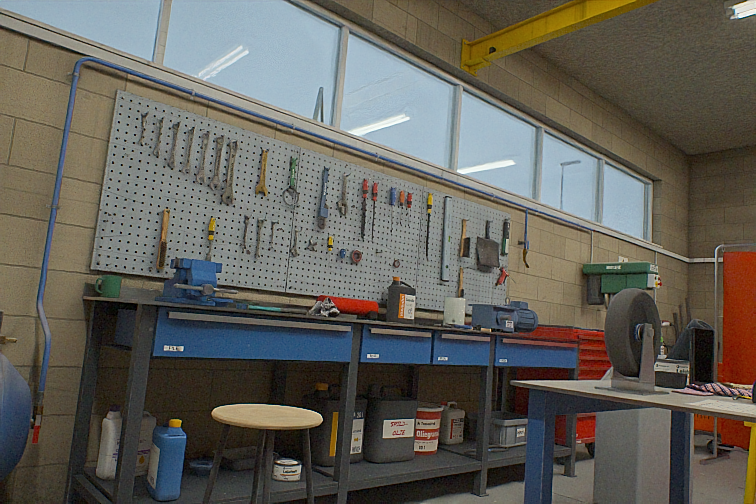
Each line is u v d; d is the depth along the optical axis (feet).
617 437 9.906
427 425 10.517
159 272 8.707
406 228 12.238
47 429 7.680
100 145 8.289
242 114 9.841
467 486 10.818
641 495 9.327
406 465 9.557
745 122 19.438
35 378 7.614
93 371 7.842
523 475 12.044
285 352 7.648
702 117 19.341
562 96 16.846
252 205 9.813
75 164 8.056
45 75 7.848
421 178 12.716
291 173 10.287
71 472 7.604
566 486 11.410
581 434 13.452
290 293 10.328
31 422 6.653
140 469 7.691
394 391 11.902
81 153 8.114
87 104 8.194
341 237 11.063
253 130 9.970
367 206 11.537
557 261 16.268
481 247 13.676
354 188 11.332
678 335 20.506
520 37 12.871
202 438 9.116
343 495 8.220
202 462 8.152
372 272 11.549
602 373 14.233
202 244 9.185
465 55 13.858
